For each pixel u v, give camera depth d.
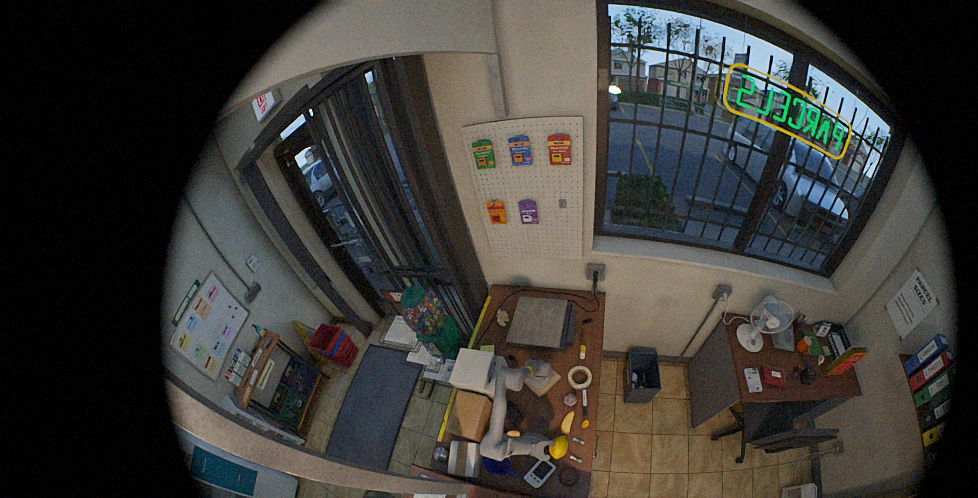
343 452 1.618
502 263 1.454
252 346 1.317
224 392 0.907
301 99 0.421
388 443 1.715
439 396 1.988
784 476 1.334
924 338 0.420
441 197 0.936
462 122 0.794
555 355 1.283
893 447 0.520
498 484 0.921
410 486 0.450
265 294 1.463
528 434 0.890
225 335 0.970
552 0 0.374
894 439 0.534
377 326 2.481
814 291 1.123
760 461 1.464
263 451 0.140
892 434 0.566
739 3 0.221
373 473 0.343
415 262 1.697
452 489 0.648
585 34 0.480
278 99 0.426
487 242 1.335
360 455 1.624
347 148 0.844
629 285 1.446
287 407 1.604
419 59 0.503
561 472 0.931
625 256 1.256
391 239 1.399
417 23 0.216
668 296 1.461
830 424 1.245
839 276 1.023
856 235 0.803
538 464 0.944
